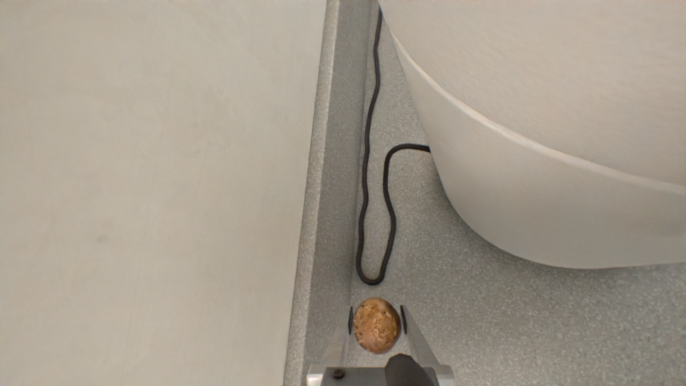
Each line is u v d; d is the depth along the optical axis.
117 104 0.137
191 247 0.172
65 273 0.119
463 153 0.117
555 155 0.072
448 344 0.289
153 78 0.153
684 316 0.227
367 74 0.411
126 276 0.139
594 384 0.239
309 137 0.300
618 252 0.129
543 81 0.052
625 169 0.061
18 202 0.107
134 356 0.142
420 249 0.323
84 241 0.125
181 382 0.164
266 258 0.234
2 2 0.104
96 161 0.129
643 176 0.061
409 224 0.335
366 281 0.333
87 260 0.126
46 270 0.113
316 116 0.303
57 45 0.118
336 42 0.320
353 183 0.358
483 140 0.091
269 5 0.244
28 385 0.108
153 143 0.153
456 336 0.288
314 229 0.271
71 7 0.122
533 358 0.259
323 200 0.285
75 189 0.122
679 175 0.055
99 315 0.129
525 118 0.066
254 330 0.219
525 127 0.069
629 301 0.242
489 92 0.066
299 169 0.281
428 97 0.104
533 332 0.263
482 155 0.103
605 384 0.236
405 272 0.324
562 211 0.103
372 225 0.353
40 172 0.112
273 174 0.244
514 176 0.099
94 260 0.128
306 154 0.294
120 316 0.137
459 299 0.295
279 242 0.250
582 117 0.054
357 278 0.345
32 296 0.110
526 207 0.120
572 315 0.255
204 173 0.181
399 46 0.100
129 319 0.140
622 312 0.242
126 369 0.139
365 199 0.359
